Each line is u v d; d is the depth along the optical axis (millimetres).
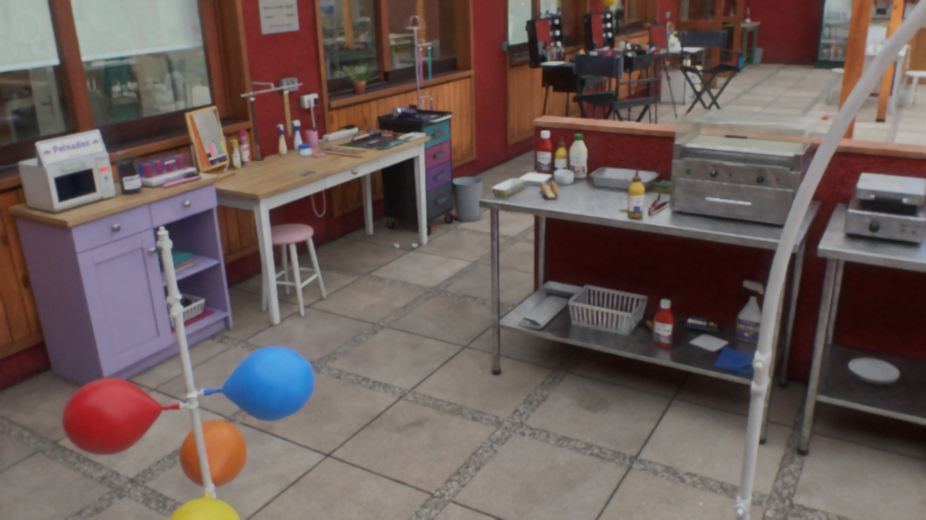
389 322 4159
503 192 3297
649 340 3298
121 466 2969
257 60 4605
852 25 4373
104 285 3394
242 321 4220
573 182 3502
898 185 2660
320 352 3845
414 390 3467
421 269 4895
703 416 3193
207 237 3975
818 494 2693
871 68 1059
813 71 13680
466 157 6926
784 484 2755
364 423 3219
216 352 3875
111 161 3813
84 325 3396
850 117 1093
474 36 6731
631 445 3015
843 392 2844
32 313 3613
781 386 3389
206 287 4115
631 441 3041
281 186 3977
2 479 2903
